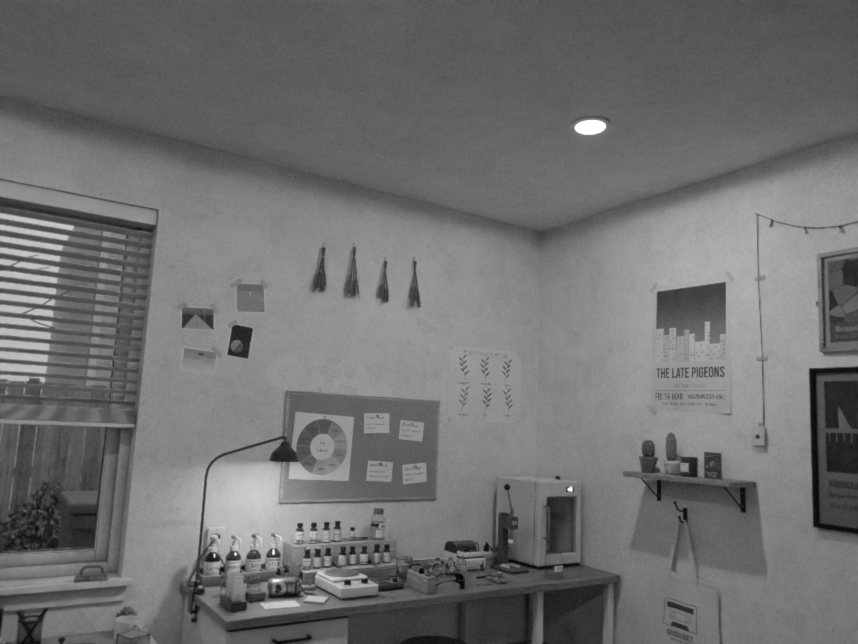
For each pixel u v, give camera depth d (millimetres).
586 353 3675
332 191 3358
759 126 2602
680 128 2648
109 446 2839
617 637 3295
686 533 3016
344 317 3328
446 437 3585
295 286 3205
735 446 2897
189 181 2982
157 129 2868
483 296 3808
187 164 2984
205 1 1970
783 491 2706
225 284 3025
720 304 3031
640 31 2024
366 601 2604
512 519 3303
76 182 2737
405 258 3552
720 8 1900
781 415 2747
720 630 2861
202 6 1994
